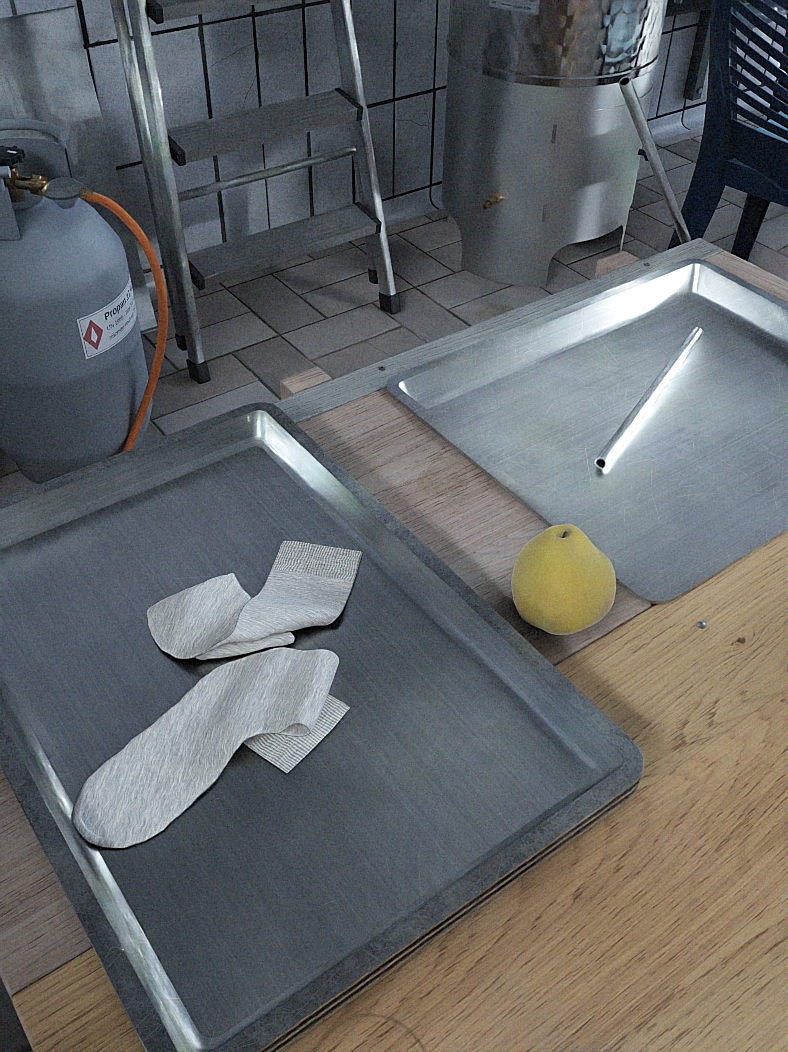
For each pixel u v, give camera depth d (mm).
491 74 2105
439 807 684
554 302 1219
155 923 621
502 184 2247
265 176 2022
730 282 1260
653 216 2680
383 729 731
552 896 659
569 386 1145
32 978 615
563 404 1119
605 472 1033
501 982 617
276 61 2213
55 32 1898
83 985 612
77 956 628
